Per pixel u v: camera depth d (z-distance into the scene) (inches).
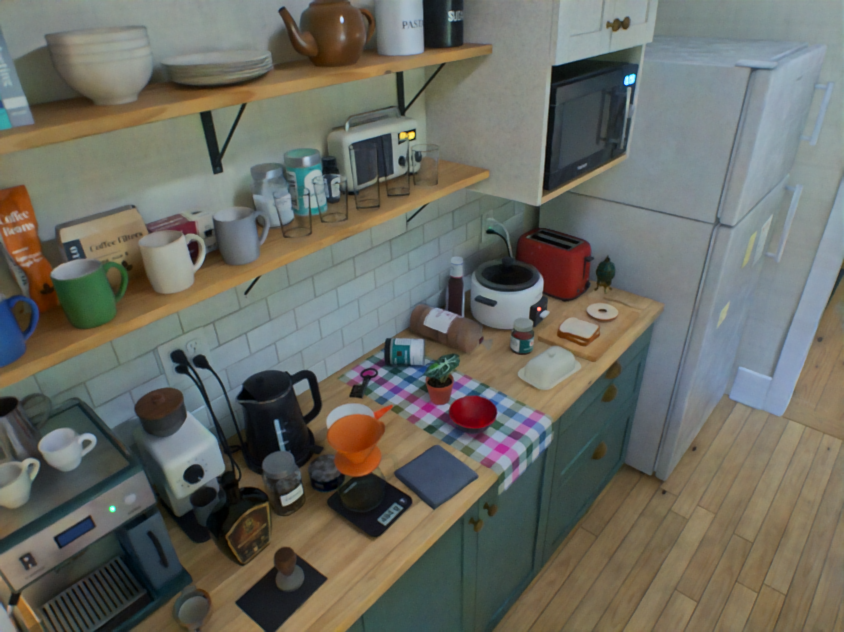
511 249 90.82
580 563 85.23
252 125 50.33
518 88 56.82
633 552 86.43
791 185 94.10
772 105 66.56
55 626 39.60
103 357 46.69
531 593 81.43
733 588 80.63
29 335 35.22
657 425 92.18
